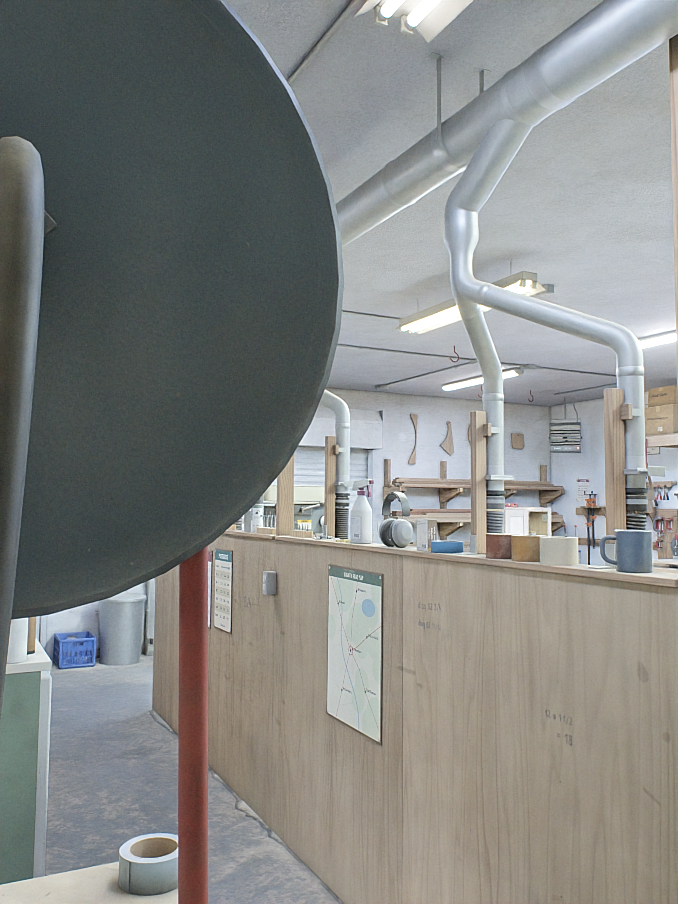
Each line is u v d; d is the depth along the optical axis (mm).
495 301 2168
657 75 2363
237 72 386
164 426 358
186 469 361
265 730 3663
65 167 349
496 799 2144
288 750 3416
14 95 337
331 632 3079
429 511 9022
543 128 2701
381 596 2742
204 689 412
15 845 2823
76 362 342
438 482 9068
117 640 7115
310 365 396
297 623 3387
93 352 345
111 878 1240
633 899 1714
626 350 1967
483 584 2236
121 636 7123
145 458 353
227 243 377
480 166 2132
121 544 346
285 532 3664
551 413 10053
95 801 3879
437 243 3901
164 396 359
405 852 2543
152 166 363
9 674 2850
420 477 9264
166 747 4742
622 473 1934
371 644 2790
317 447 8644
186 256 368
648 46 1687
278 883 3059
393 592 2679
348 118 2643
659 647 1681
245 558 4003
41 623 7242
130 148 359
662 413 7936
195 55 376
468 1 1733
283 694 3491
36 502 331
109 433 346
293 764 3362
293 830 3334
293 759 3364
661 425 7942
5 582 197
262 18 2102
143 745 4777
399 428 9174
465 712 2286
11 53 338
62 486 336
